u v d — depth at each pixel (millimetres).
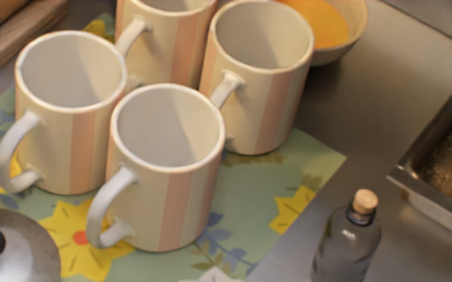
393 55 984
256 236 838
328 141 909
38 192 845
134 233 805
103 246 782
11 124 887
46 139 797
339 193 874
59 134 788
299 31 863
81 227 827
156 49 873
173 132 831
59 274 789
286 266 823
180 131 828
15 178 822
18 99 796
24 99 783
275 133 875
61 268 802
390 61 979
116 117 770
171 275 807
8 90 911
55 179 829
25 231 803
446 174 881
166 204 772
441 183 873
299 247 836
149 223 790
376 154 905
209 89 860
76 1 989
